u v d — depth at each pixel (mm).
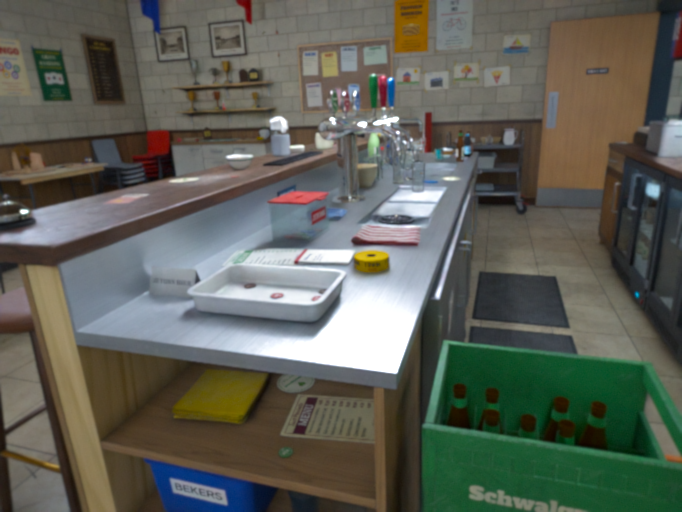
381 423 762
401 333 848
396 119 2059
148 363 1127
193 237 1258
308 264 1243
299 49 6258
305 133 6588
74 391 968
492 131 5853
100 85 6442
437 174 2905
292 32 6233
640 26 4945
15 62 5301
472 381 1031
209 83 6805
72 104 6045
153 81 7066
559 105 5421
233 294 1051
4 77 5192
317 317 906
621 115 5239
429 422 772
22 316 1362
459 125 5948
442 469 777
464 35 5631
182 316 959
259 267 1108
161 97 7106
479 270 3748
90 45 6251
